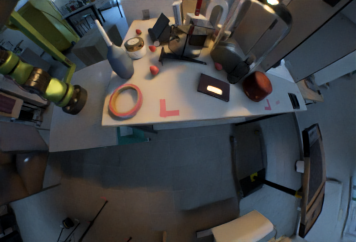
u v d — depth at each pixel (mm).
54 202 530
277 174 833
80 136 303
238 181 822
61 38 905
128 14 297
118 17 1713
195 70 236
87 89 363
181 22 230
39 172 382
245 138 961
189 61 245
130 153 860
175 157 877
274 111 223
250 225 323
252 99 218
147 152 875
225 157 897
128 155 853
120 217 645
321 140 229
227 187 803
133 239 564
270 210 672
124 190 748
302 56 206
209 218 694
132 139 478
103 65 406
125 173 801
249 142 950
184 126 773
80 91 310
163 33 263
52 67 1134
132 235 584
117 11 1914
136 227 625
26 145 304
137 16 319
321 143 229
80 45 607
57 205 528
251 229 290
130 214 671
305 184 170
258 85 176
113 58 142
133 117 194
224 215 701
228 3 207
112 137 315
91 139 305
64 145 282
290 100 250
